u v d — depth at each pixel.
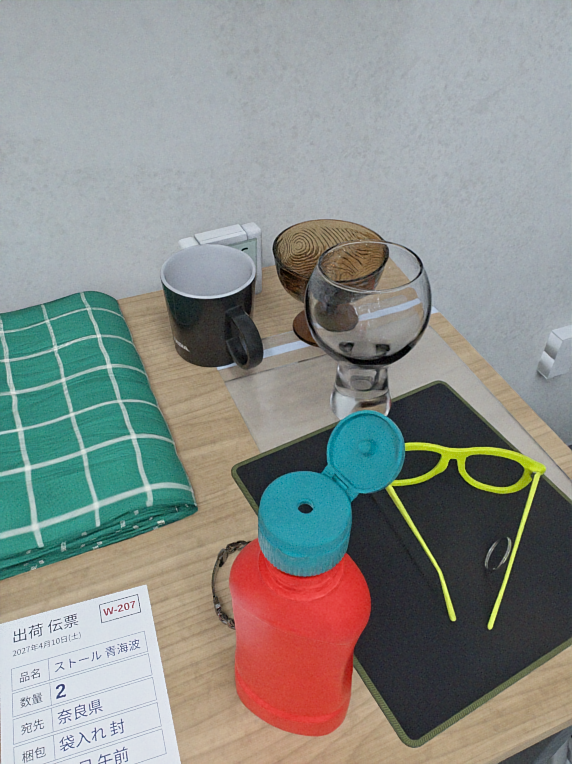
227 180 0.734
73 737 0.420
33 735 0.420
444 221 0.904
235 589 0.340
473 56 0.755
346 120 0.744
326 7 0.654
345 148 0.767
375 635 0.470
